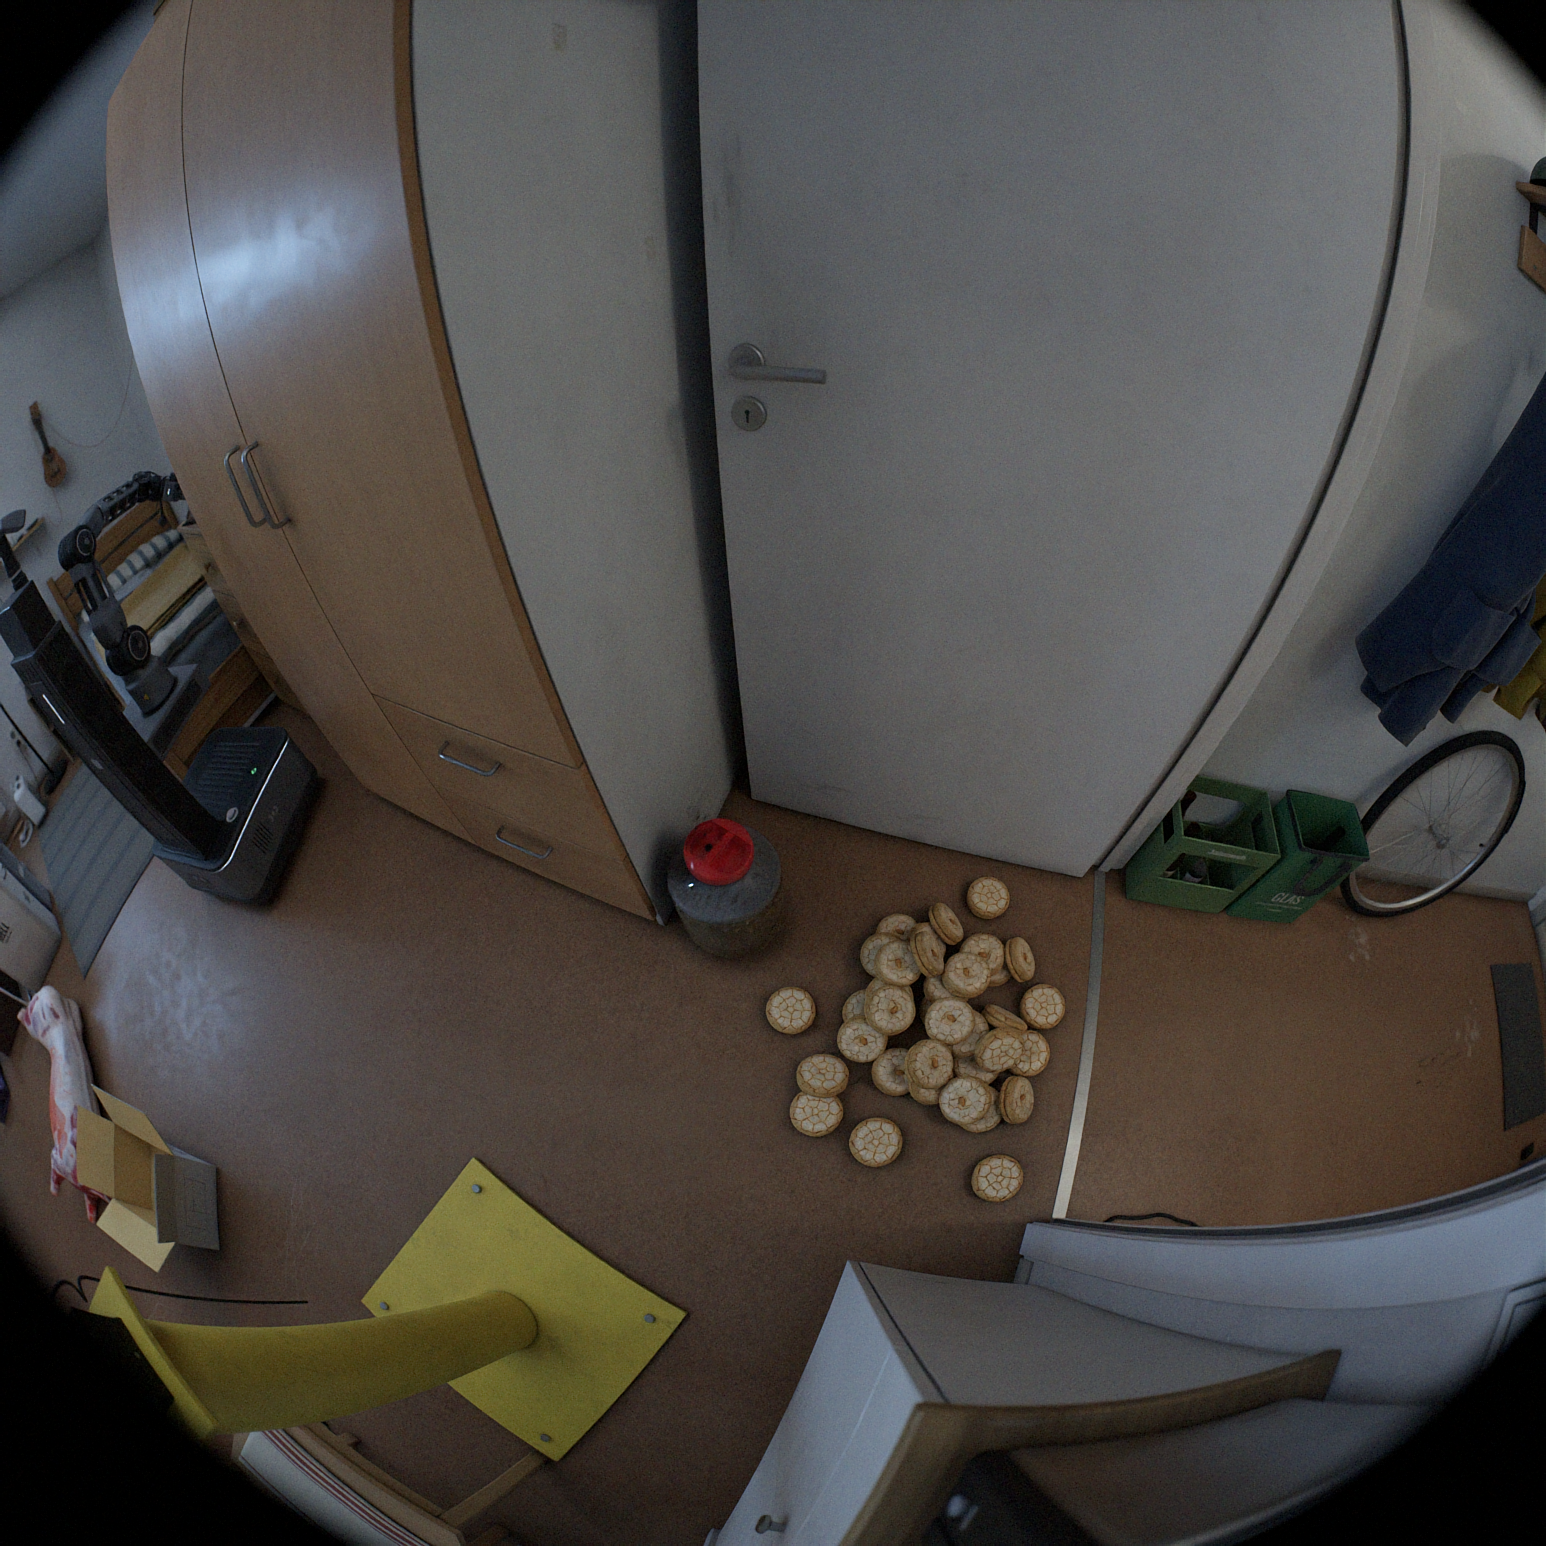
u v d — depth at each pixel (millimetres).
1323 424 489
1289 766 1059
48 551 1189
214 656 1363
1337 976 996
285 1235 544
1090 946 1169
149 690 855
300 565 683
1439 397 454
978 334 601
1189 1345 213
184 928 1029
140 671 824
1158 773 984
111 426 1396
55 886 929
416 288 335
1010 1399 167
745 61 410
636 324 636
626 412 682
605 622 770
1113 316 526
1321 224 325
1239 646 800
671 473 840
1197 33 224
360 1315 469
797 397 733
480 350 425
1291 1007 973
